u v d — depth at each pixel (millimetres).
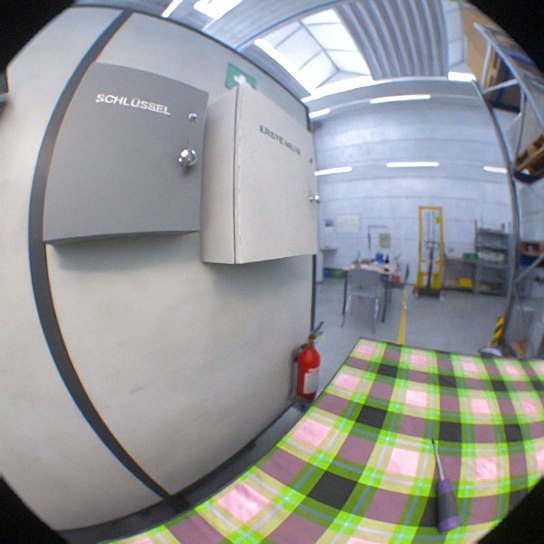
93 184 195
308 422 308
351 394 374
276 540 75
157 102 234
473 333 1634
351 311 2826
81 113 131
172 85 241
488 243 3068
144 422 342
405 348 527
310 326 1031
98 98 142
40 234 171
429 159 3745
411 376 388
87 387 243
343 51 2519
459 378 312
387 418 279
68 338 226
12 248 122
